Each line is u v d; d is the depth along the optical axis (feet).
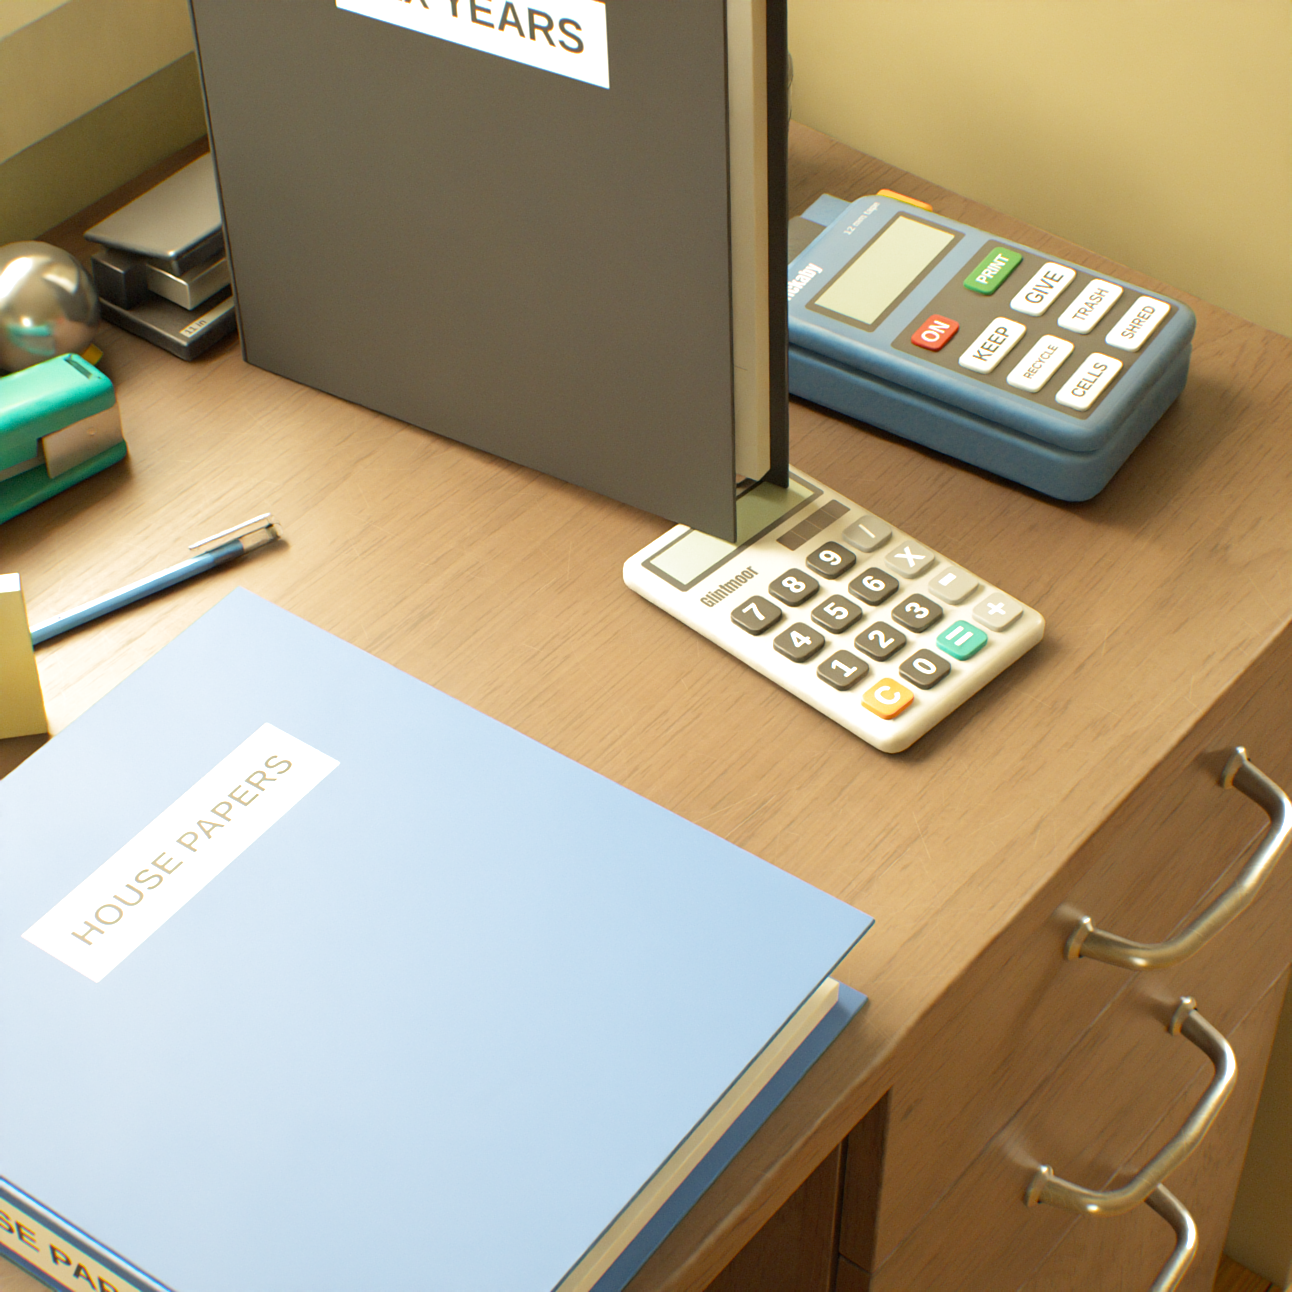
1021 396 4.023
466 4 3.631
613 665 3.842
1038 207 4.831
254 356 4.280
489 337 3.970
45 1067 3.164
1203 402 4.255
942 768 3.709
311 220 4.032
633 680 3.821
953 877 3.573
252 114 3.971
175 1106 3.127
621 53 3.537
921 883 3.566
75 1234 3.007
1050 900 3.608
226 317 4.322
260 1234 3.008
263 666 3.622
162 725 3.546
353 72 3.814
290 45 3.850
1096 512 4.074
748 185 3.694
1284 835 4.117
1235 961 4.758
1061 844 3.615
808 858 3.594
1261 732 4.280
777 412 3.951
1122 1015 4.354
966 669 3.776
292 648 3.646
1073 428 3.983
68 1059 3.172
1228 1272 6.075
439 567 3.979
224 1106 3.127
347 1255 2.990
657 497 3.972
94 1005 3.227
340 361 4.177
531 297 3.878
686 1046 3.191
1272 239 4.558
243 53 3.910
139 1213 3.026
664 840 3.414
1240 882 4.047
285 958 3.278
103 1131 3.102
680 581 3.893
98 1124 3.109
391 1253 2.992
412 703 3.577
